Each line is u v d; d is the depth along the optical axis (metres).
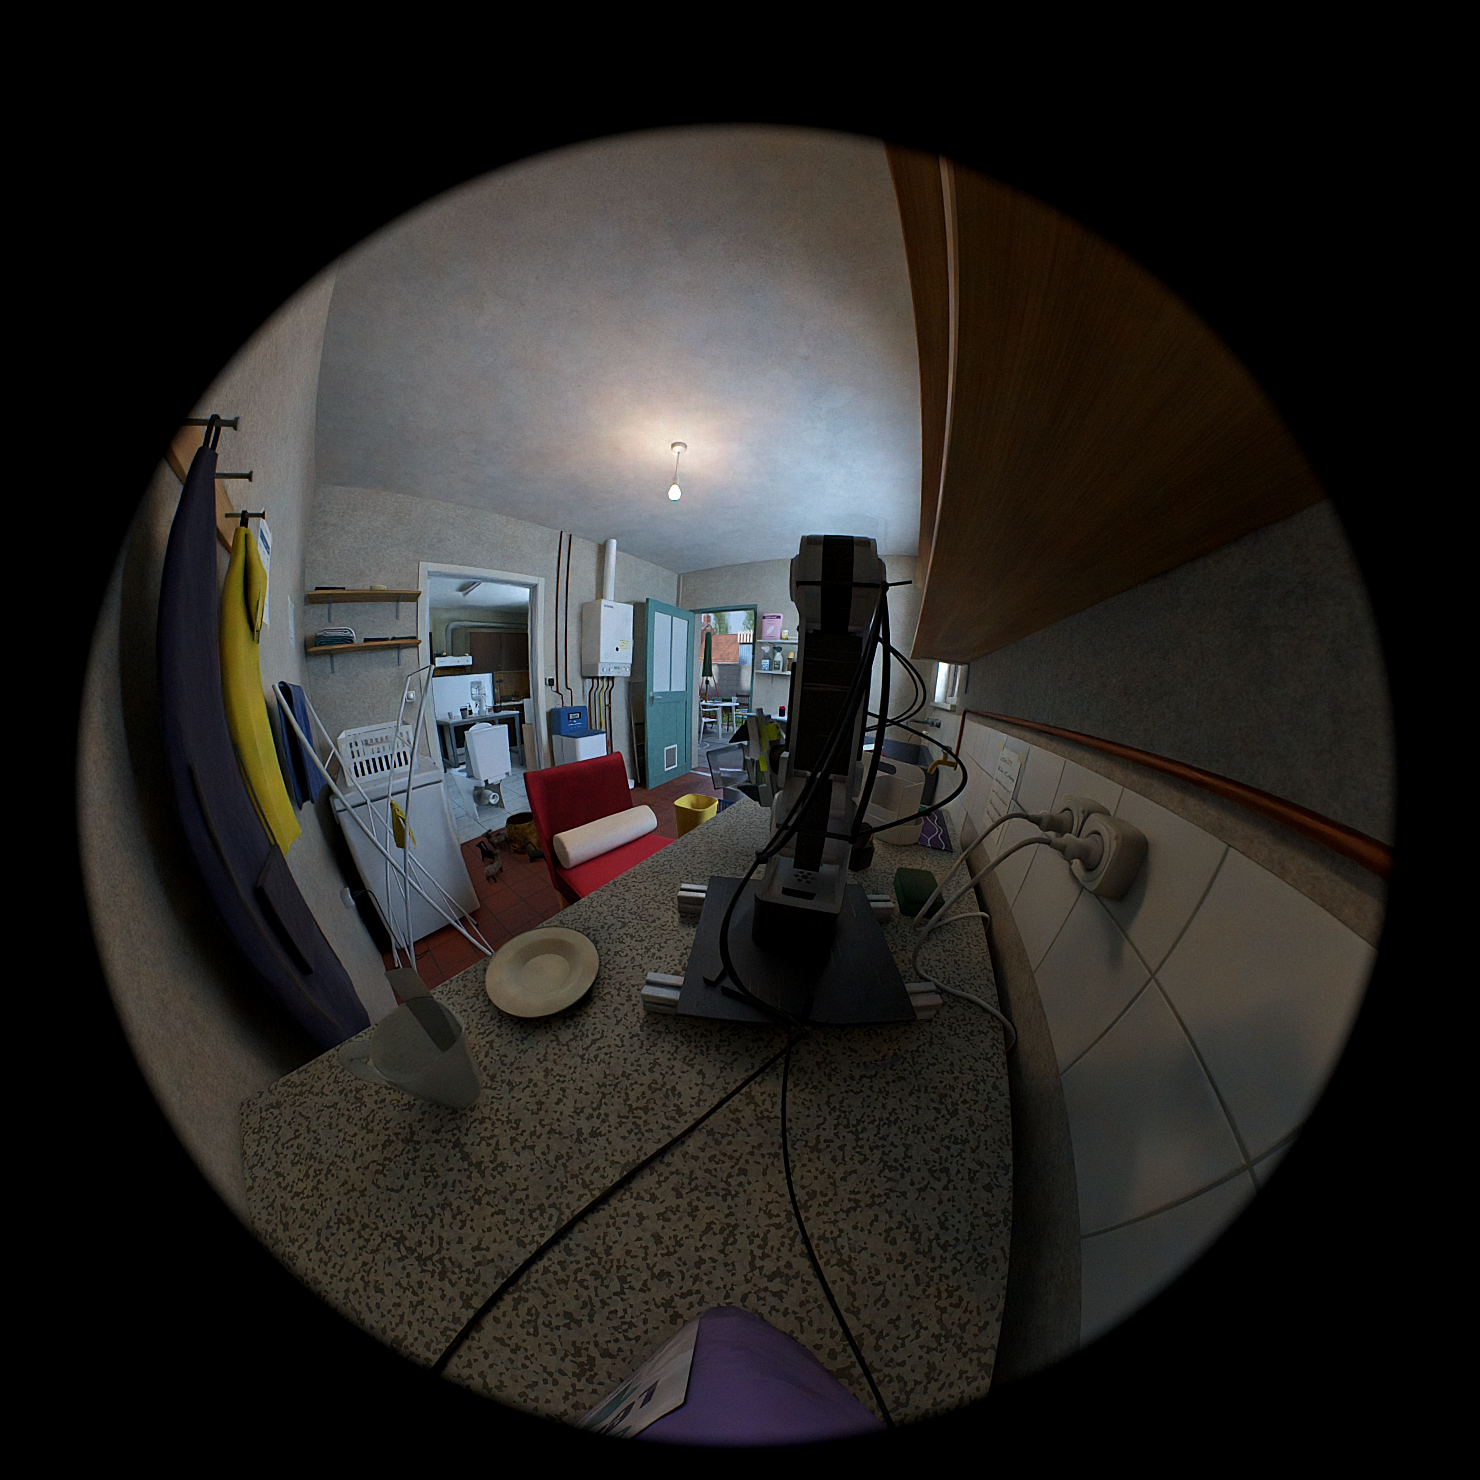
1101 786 0.236
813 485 1.550
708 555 2.922
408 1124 0.104
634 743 3.482
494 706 3.837
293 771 0.400
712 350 0.599
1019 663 0.532
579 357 0.549
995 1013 0.239
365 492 0.780
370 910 1.167
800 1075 0.216
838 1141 0.157
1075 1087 0.129
